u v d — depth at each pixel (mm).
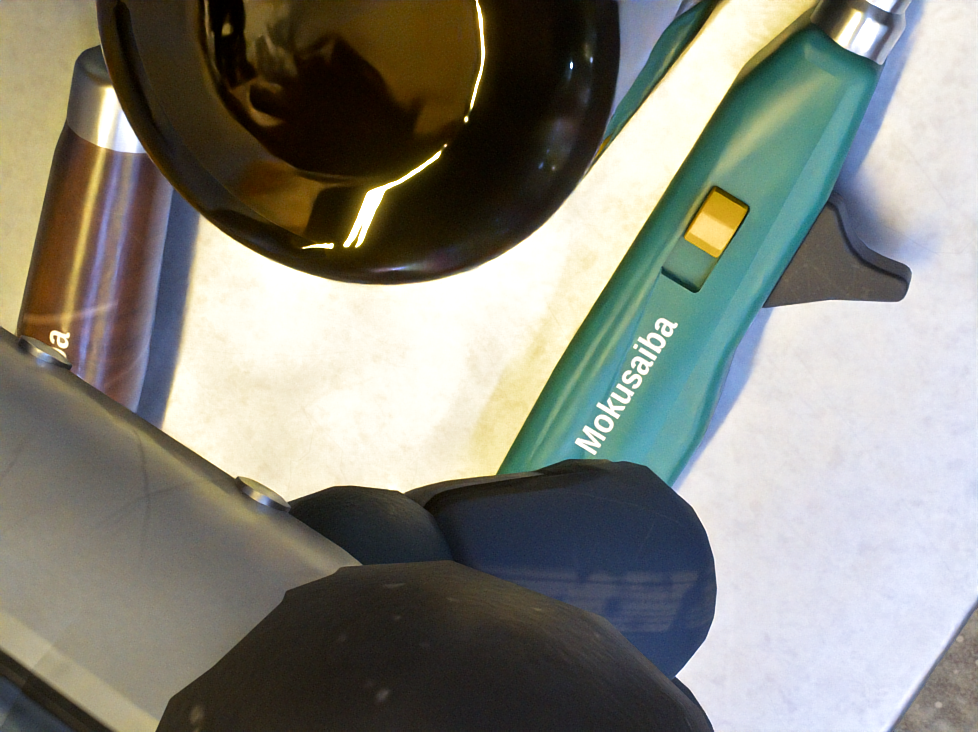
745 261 354
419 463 416
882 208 365
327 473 423
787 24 356
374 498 108
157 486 67
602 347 369
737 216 348
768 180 347
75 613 63
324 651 60
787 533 398
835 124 340
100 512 65
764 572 403
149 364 424
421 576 64
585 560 110
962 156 357
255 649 61
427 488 113
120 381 404
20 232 420
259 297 410
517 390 402
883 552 394
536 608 63
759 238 352
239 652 61
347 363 411
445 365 404
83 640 62
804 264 359
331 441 419
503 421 406
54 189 387
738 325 360
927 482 385
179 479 68
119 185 382
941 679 1387
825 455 389
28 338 74
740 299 358
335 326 408
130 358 403
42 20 398
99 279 390
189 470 69
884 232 367
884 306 373
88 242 387
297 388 416
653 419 372
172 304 417
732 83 354
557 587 109
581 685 60
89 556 64
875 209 366
